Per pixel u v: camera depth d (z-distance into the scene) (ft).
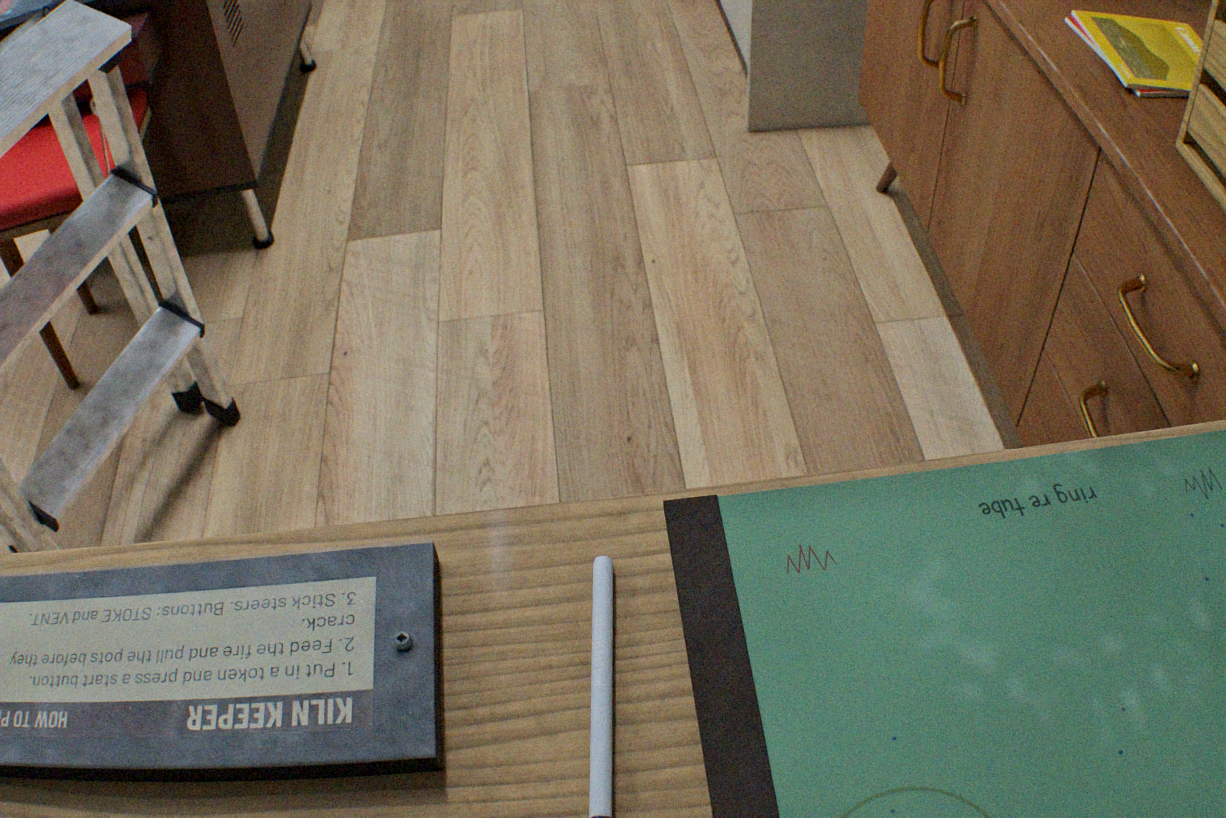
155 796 1.254
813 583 1.437
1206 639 1.329
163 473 5.481
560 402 5.709
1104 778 1.211
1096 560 1.433
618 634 1.412
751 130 7.339
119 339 6.223
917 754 1.259
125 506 5.336
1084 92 3.508
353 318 6.223
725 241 6.552
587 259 6.481
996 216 4.527
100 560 1.512
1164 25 3.850
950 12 4.650
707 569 1.456
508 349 5.992
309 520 5.244
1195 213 3.034
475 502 5.287
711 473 5.354
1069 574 1.420
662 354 5.920
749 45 6.844
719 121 7.456
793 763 1.263
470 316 6.186
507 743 1.310
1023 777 1.225
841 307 6.123
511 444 5.528
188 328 5.010
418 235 6.718
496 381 5.831
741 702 1.320
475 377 5.857
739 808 1.225
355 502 5.311
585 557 1.496
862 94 6.305
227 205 7.087
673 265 6.417
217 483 5.422
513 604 1.449
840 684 1.332
